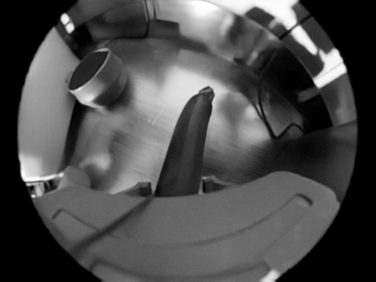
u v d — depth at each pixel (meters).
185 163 0.091
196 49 0.165
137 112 0.136
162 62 0.153
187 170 0.090
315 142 0.069
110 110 0.133
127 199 0.050
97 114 0.129
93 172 0.115
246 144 0.144
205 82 0.153
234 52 0.146
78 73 0.087
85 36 0.119
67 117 0.097
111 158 0.123
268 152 0.146
